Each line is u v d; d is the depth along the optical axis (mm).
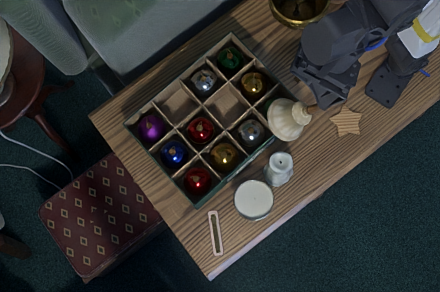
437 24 980
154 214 1613
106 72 1500
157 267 1869
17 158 1964
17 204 1931
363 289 1829
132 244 1639
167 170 1197
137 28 1054
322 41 734
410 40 1054
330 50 728
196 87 1178
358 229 1869
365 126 1203
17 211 1926
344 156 1192
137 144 1215
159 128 1162
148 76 1245
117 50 1109
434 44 1058
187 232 1172
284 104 1033
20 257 1859
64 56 1267
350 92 1220
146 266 1871
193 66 1184
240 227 1170
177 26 1244
